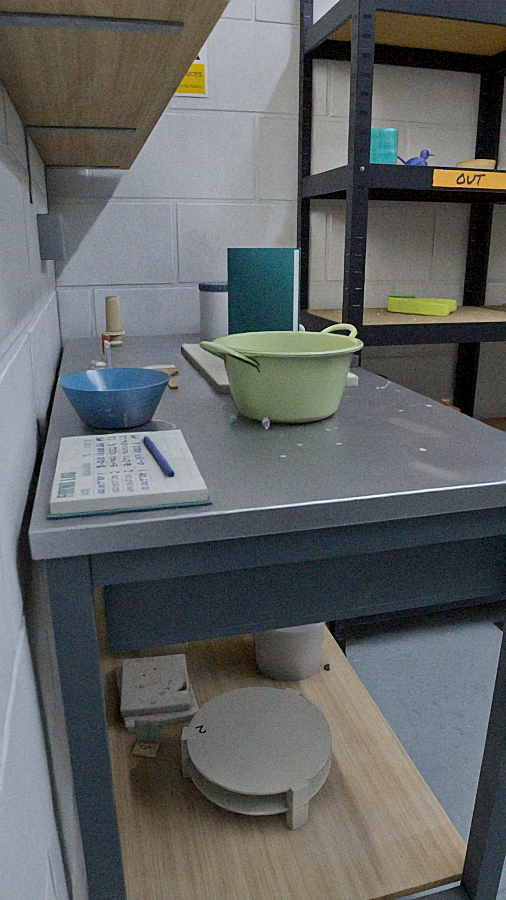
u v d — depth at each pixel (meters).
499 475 0.691
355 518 0.638
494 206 1.928
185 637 0.683
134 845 0.988
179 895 0.907
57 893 0.627
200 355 1.337
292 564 0.689
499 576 0.770
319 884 0.924
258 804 1.015
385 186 1.405
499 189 1.475
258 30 1.612
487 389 2.116
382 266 1.893
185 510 0.602
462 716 1.555
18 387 0.705
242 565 0.633
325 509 0.626
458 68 1.751
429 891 1.117
